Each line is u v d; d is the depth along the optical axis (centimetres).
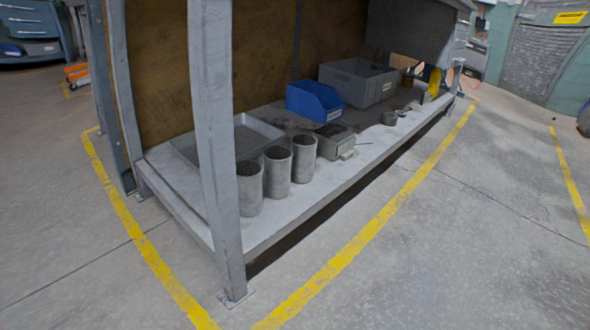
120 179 103.6
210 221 59.2
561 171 146.5
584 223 103.8
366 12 178.8
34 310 60.3
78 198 100.9
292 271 85.0
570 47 251.3
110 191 107.4
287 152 83.6
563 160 161.0
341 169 100.0
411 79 184.8
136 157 96.4
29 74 279.3
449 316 69.7
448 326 66.8
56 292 64.9
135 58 86.5
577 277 79.0
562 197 121.1
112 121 89.4
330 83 152.3
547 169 147.3
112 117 88.8
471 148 160.4
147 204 103.9
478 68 324.7
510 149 166.2
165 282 76.4
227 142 48.8
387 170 133.9
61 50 335.3
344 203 112.8
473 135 177.3
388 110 148.9
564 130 220.5
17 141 136.7
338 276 84.1
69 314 60.4
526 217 106.6
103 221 92.9
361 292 79.2
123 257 81.2
